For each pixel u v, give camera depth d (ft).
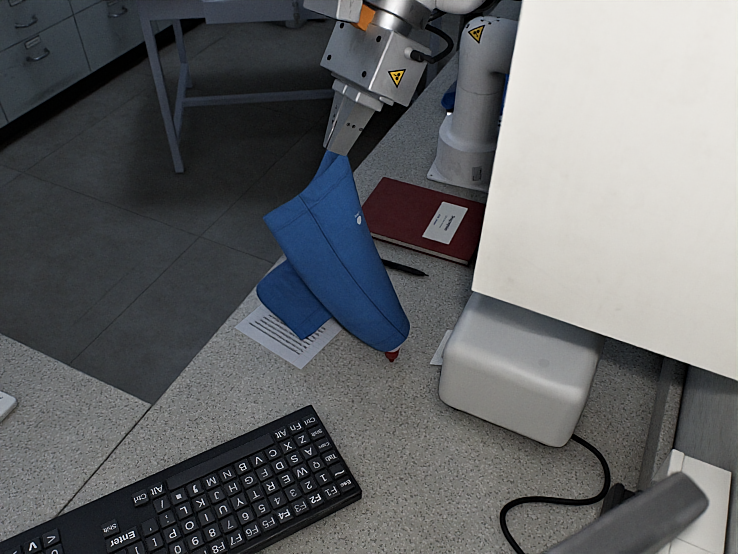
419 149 4.153
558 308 1.482
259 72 10.992
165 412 2.743
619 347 3.016
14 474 2.536
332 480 2.454
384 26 2.185
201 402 2.780
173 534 2.289
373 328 2.729
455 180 3.863
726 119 1.059
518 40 1.129
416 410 2.762
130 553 2.240
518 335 2.503
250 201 8.511
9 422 2.701
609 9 1.032
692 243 1.228
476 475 2.551
